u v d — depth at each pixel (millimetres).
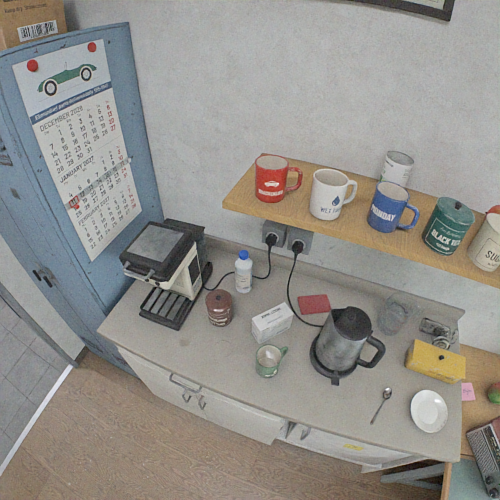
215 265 1186
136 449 1401
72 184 728
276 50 633
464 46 440
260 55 656
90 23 713
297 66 645
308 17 544
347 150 756
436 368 777
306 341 945
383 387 817
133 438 1445
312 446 1139
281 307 935
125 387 1666
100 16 687
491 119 516
